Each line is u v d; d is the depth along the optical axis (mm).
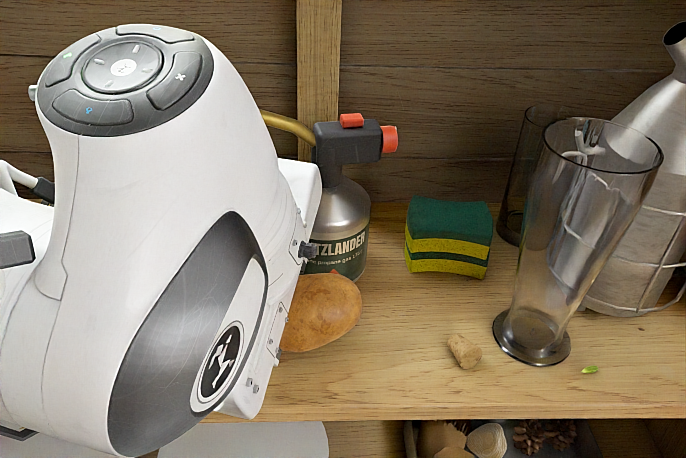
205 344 227
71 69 225
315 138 514
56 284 216
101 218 214
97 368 210
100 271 214
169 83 217
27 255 216
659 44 636
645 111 468
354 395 484
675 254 513
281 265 342
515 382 502
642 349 540
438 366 512
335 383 493
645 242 500
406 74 643
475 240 580
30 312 217
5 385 220
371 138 516
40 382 215
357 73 640
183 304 224
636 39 631
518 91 663
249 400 398
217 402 259
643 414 498
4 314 218
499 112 678
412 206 613
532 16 610
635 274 522
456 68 643
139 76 221
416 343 532
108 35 237
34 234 238
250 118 254
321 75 610
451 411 484
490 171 729
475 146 705
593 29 622
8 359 217
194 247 234
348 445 864
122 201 214
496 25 614
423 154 709
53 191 394
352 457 849
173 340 219
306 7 566
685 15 618
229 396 377
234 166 247
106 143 209
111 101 213
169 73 220
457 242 587
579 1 603
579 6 606
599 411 493
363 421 898
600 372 516
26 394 218
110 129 209
